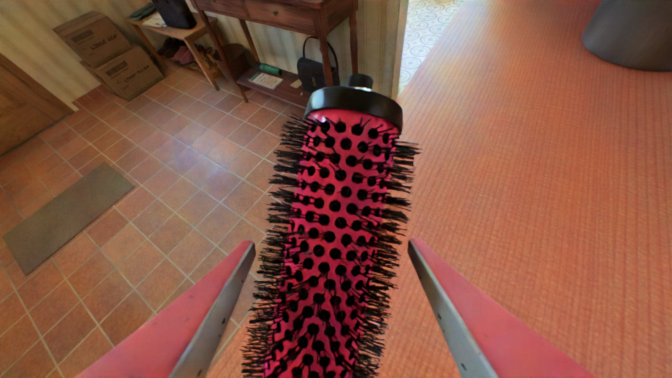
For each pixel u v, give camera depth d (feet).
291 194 0.320
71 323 3.875
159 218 4.769
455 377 0.675
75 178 5.650
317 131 0.290
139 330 0.185
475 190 0.974
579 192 0.919
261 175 5.053
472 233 0.883
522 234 0.861
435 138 1.141
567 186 0.938
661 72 1.199
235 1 3.887
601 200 0.893
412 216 0.945
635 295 0.728
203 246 4.333
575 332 0.697
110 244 4.580
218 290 0.227
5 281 4.417
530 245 0.838
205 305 0.209
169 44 7.371
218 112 6.359
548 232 0.854
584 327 0.701
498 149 1.067
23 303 4.150
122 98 7.202
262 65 5.804
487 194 0.958
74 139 6.454
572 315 0.719
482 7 1.736
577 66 1.293
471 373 0.176
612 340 0.679
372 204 0.288
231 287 0.242
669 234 0.806
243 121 6.048
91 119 6.861
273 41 5.665
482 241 0.864
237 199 4.797
